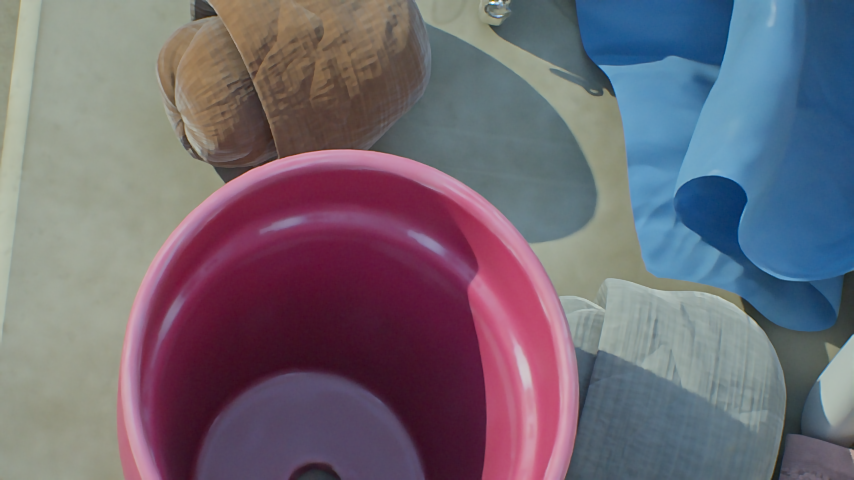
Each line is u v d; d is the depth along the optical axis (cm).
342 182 77.6
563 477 74.2
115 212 88.4
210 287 78.5
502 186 91.2
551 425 76.0
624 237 91.3
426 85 88.2
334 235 79.7
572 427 74.7
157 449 76.1
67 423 85.4
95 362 86.3
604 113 93.0
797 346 90.9
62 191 88.4
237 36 85.3
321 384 86.0
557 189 91.6
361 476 85.3
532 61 93.3
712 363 83.9
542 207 91.2
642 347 83.4
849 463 86.6
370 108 86.8
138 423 72.6
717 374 83.8
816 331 91.2
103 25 90.9
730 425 83.2
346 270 81.4
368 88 86.4
